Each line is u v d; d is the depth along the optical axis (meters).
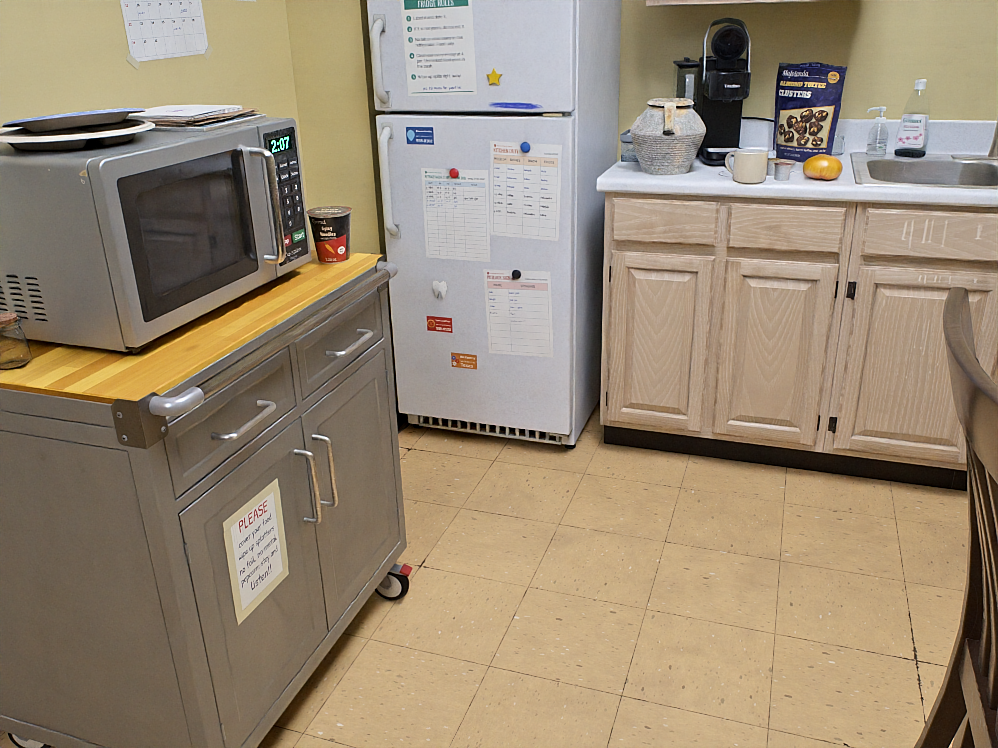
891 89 2.734
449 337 2.801
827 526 2.445
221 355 1.383
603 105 2.763
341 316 1.741
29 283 1.364
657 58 2.928
